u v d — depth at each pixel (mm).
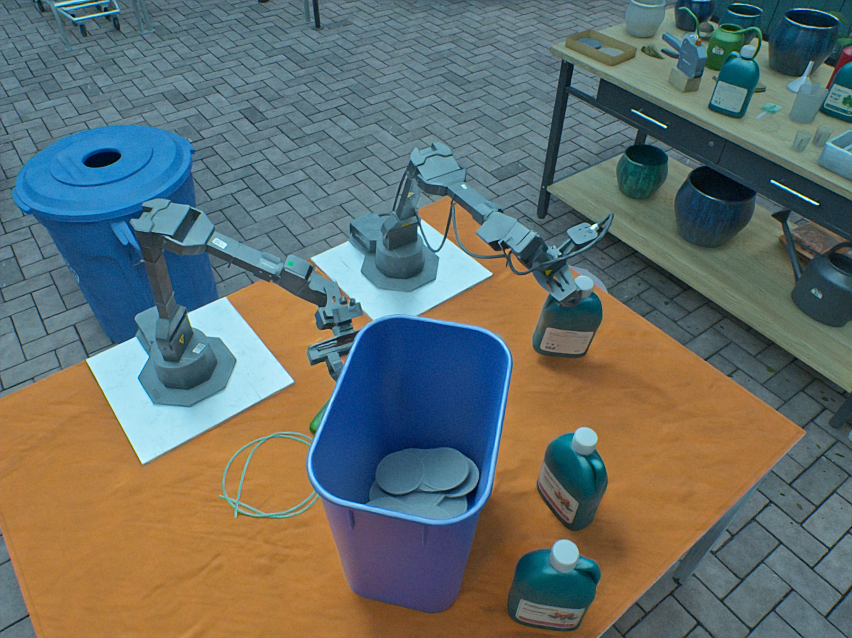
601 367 1491
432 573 948
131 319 2422
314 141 3751
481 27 5018
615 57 2474
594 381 1461
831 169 1961
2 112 3983
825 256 2375
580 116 3994
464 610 1098
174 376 1377
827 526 2053
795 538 2023
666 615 1852
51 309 2733
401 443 1303
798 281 2488
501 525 1209
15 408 1394
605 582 1134
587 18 5175
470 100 4141
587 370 1484
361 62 4536
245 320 1592
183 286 2435
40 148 3675
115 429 1357
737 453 1327
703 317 2731
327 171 3525
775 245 2765
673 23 2823
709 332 2667
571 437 1128
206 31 4921
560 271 1223
